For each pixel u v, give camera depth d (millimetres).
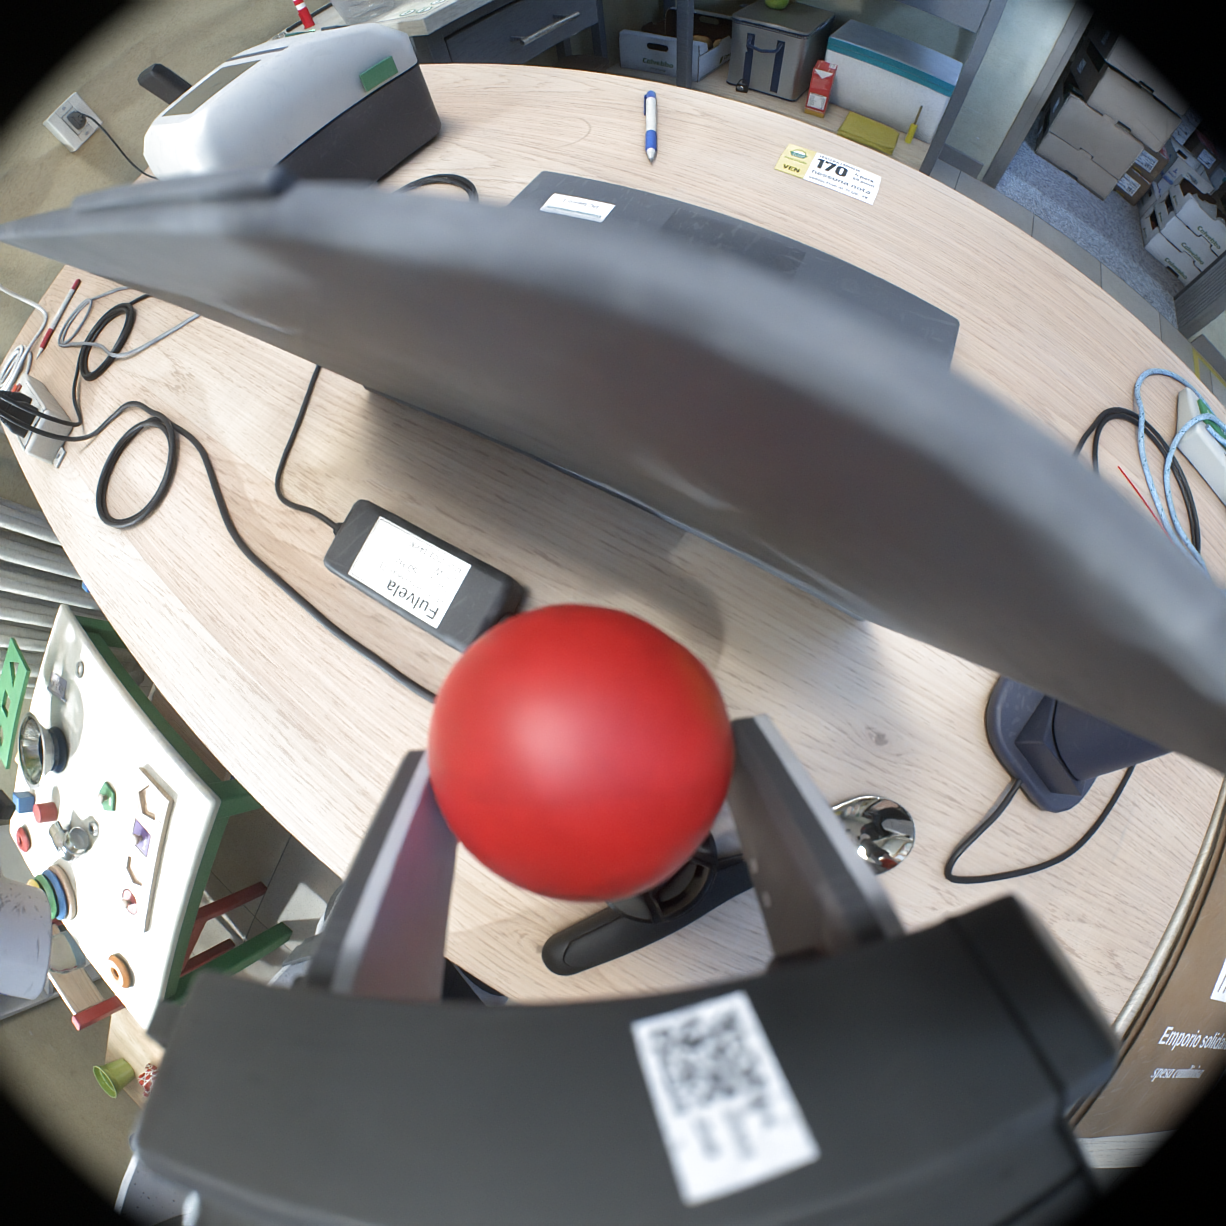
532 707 73
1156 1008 159
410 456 278
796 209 289
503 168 320
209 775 620
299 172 265
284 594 272
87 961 535
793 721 237
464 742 76
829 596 199
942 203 284
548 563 260
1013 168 1174
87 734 580
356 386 291
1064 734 182
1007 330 261
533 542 262
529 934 230
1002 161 1032
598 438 82
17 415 274
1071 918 197
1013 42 613
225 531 284
